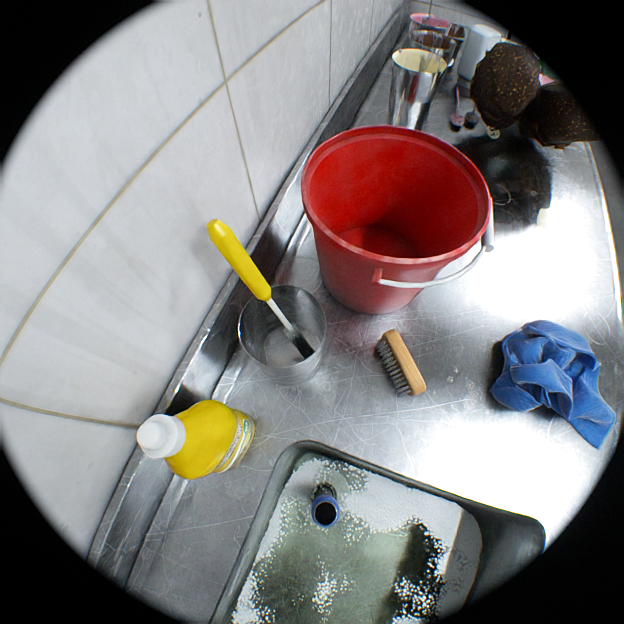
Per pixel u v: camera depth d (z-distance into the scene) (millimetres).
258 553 445
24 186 127
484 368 422
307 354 409
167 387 322
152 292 256
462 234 364
